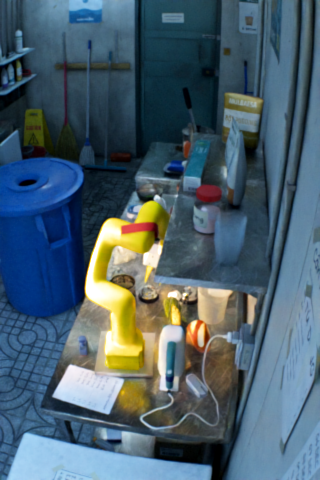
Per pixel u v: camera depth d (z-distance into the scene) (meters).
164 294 1.799
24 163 2.817
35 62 4.381
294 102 0.849
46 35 4.182
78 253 2.806
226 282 1.002
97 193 4.220
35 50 4.297
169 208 2.342
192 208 1.263
